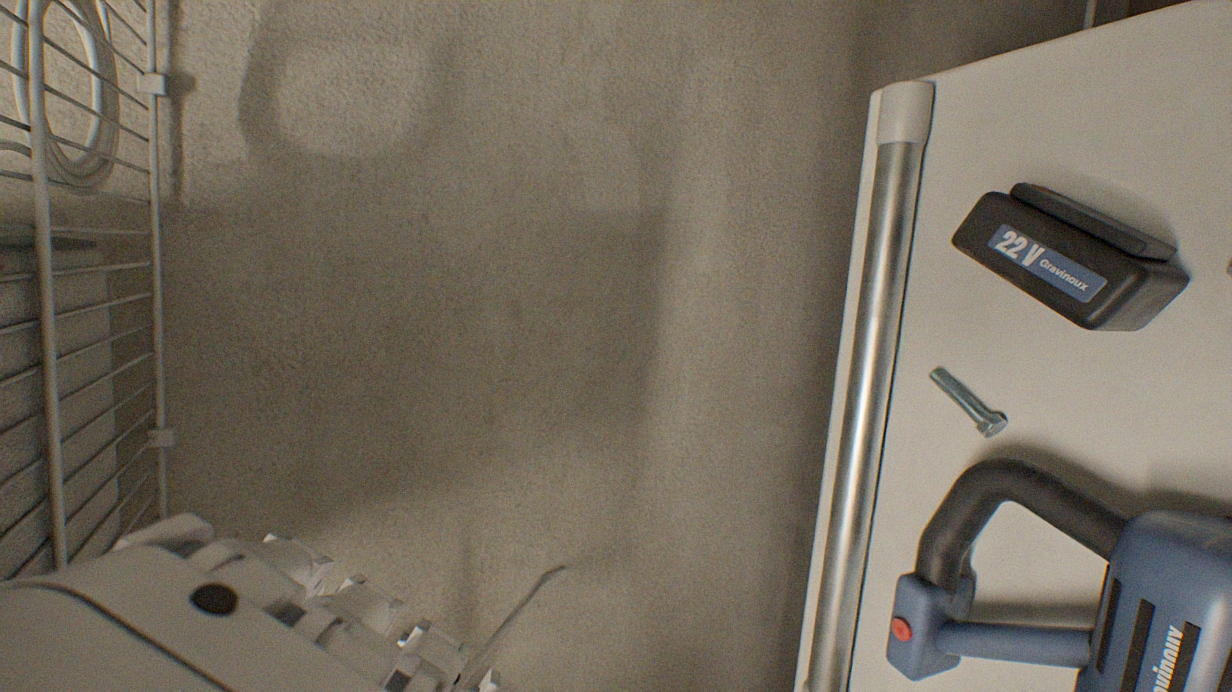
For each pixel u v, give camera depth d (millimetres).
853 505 499
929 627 403
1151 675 268
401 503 577
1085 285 313
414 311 556
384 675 77
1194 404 322
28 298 277
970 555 436
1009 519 411
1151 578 272
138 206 444
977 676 430
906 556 486
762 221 748
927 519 469
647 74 638
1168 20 335
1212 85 317
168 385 470
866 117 813
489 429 610
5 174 250
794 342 808
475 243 575
